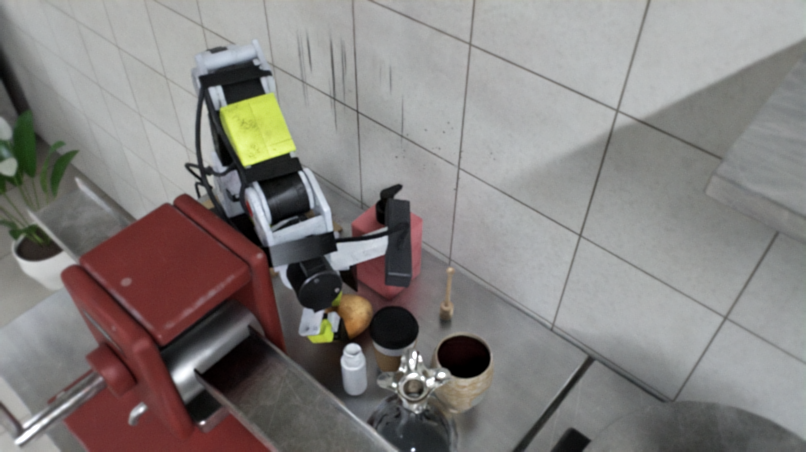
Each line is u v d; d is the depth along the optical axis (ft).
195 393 2.423
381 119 3.301
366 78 3.198
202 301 2.160
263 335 2.590
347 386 2.964
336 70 3.325
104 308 2.126
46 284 6.559
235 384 2.319
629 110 2.300
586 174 2.599
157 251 2.297
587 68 2.321
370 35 3.003
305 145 3.948
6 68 7.743
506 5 2.404
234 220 3.434
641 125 2.301
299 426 2.212
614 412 2.956
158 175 6.064
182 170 5.570
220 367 2.366
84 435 2.807
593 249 2.803
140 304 2.138
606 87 2.312
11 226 5.911
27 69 7.135
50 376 3.057
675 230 2.453
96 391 2.278
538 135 2.656
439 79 2.861
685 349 2.758
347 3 2.986
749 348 2.518
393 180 3.529
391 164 3.459
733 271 2.374
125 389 2.299
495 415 2.946
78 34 5.483
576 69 2.355
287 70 3.627
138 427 2.839
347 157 3.708
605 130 2.418
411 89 3.022
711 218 2.315
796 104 1.489
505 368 3.114
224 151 3.053
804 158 1.356
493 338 3.231
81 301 2.182
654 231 2.524
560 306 3.167
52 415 2.184
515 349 3.187
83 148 7.313
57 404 2.204
